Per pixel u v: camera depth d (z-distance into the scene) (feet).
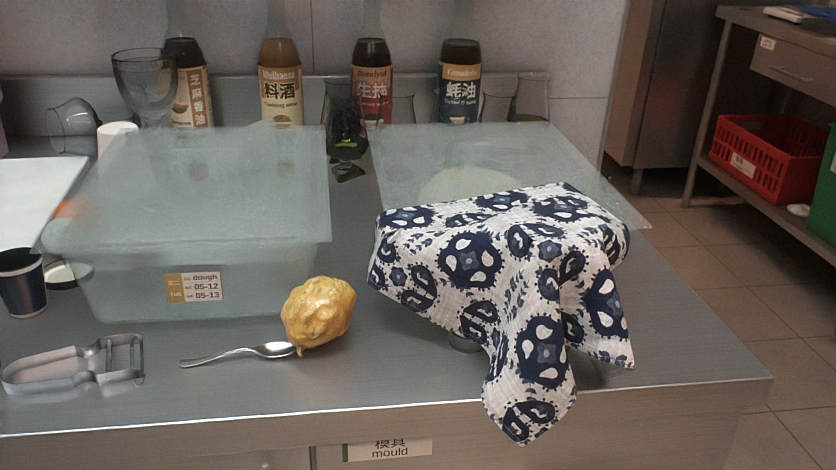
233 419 1.819
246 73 3.699
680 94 9.172
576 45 3.893
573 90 4.024
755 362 2.106
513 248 1.826
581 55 3.926
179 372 1.976
